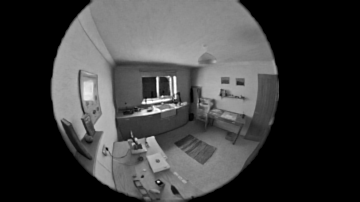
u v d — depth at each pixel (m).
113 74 1.811
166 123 2.207
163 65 2.568
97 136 0.305
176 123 2.393
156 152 0.774
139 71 2.318
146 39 0.835
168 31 0.685
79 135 0.165
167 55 1.550
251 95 1.002
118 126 1.526
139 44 0.949
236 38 0.469
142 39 0.820
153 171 0.416
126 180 0.199
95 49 0.548
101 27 0.340
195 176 0.520
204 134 1.879
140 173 0.371
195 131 2.154
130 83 2.223
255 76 0.835
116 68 1.958
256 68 0.755
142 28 0.586
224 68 1.853
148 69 2.472
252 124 0.732
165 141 1.818
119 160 0.486
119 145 0.787
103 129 0.673
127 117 1.642
